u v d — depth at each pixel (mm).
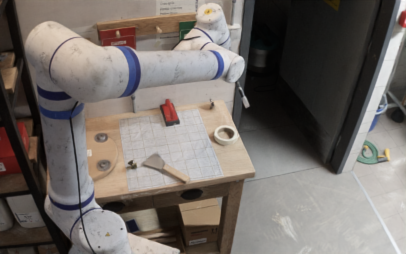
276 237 2419
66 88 857
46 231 1777
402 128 3240
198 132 1855
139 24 1617
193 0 1627
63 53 856
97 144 1732
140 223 2294
